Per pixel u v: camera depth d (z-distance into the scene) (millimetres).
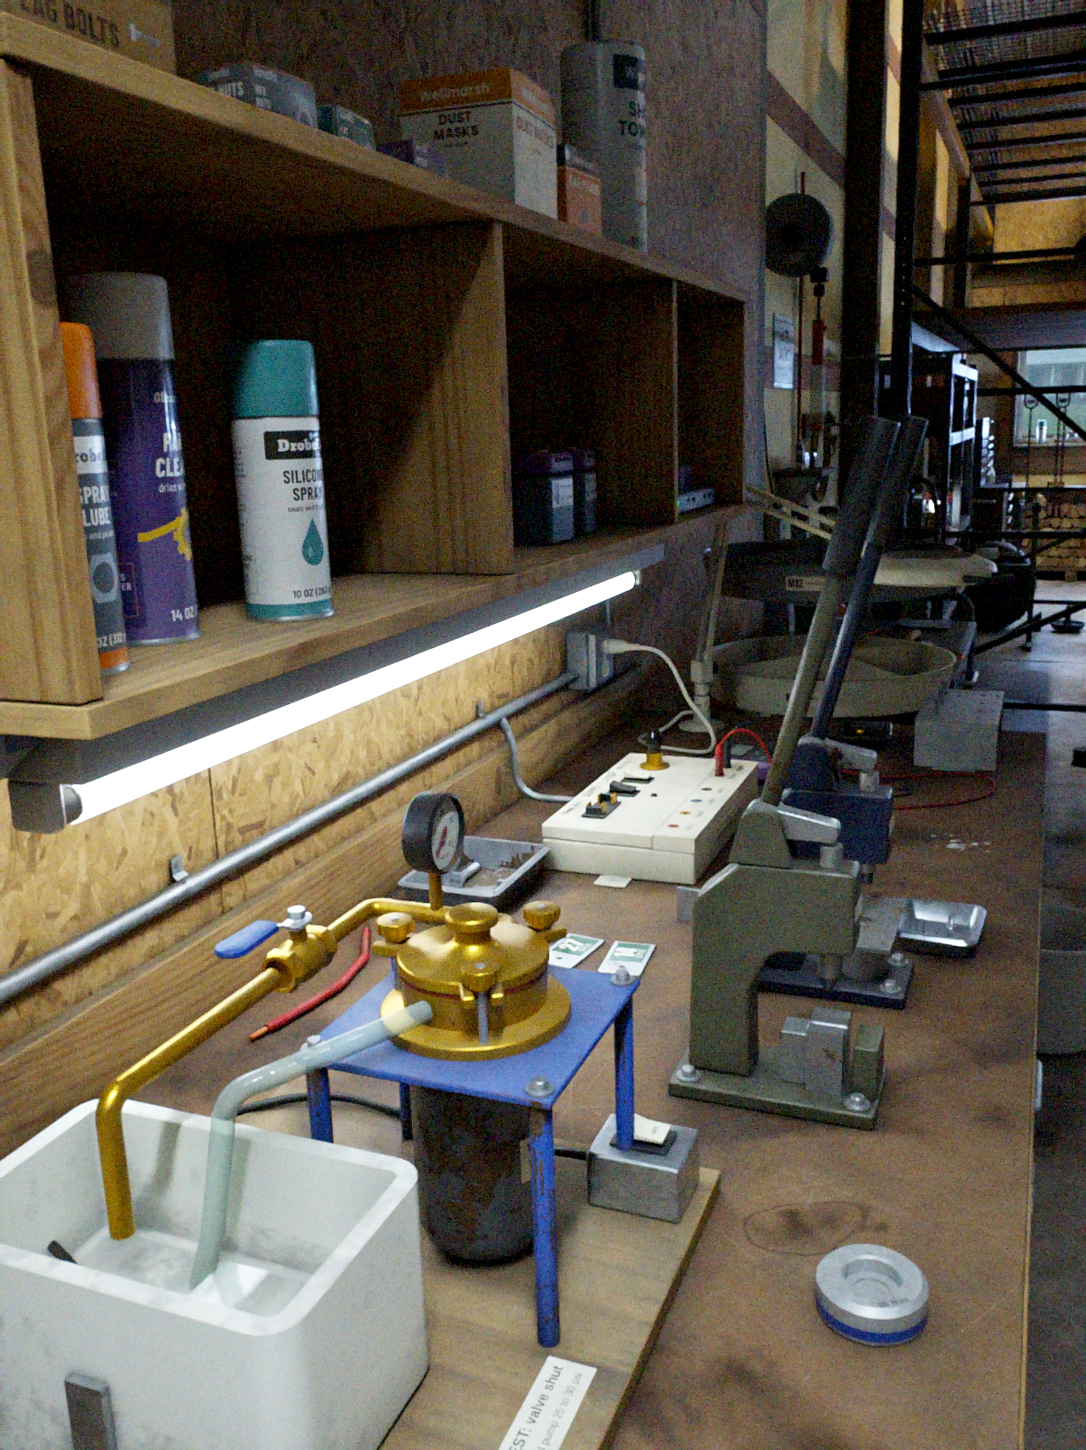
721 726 2273
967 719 1980
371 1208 668
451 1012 755
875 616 5959
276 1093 1038
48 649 648
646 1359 749
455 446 1142
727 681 2477
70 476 632
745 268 3111
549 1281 731
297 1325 586
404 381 1147
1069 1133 2569
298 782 1356
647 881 1537
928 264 5066
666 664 2660
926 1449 683
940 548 2583
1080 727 5809
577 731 2108
